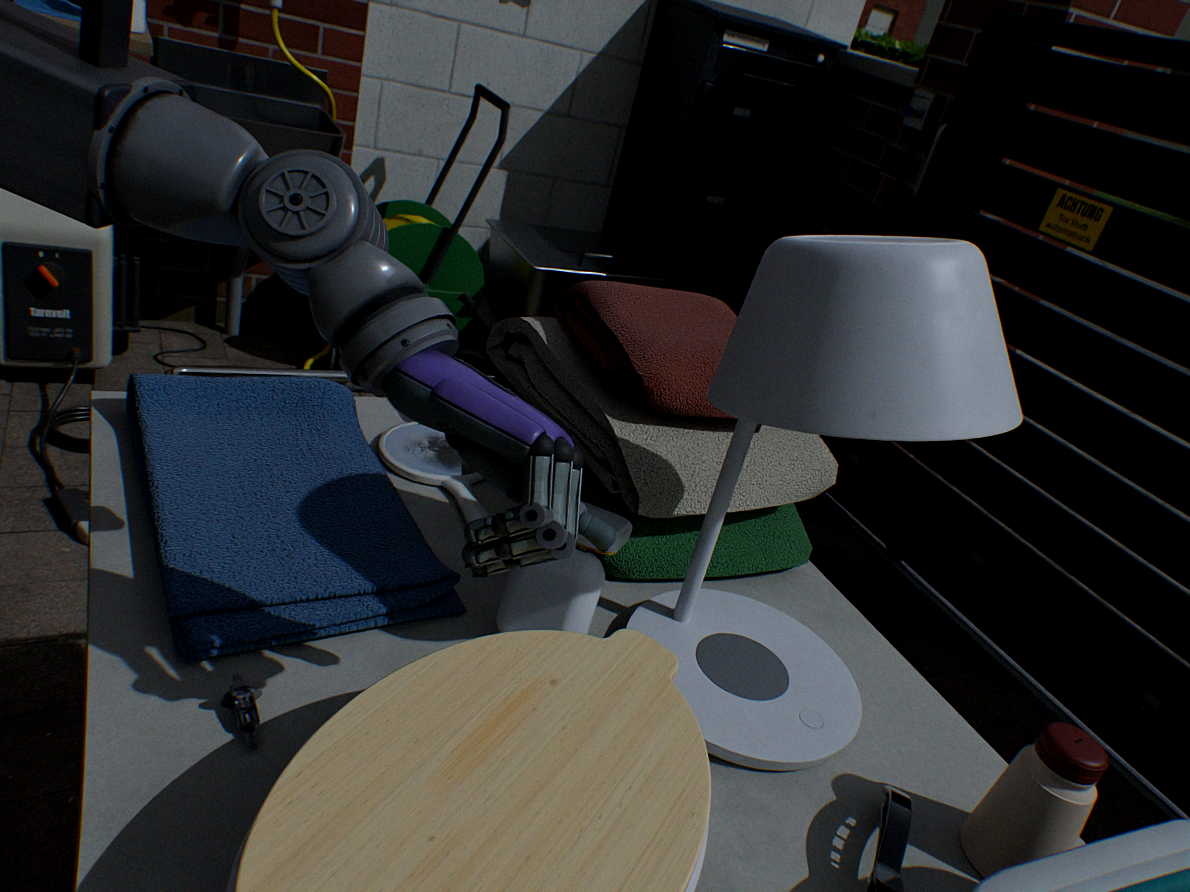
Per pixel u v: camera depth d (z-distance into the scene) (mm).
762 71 2788
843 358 527
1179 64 1912
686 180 2853
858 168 2931
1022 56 2235
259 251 483
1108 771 1996
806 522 2643
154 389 828
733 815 606
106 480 757
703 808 485
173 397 834
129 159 481
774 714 676
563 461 476
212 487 746
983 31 2329
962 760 711
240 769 546
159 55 2428
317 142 2374
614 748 506
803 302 543
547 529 470
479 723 498
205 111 501
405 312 477
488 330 2844
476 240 3062
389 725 483
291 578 671
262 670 617
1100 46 2053
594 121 3034
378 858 415
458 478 868
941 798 669
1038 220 2189
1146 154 1974
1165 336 1933
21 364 2264
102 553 680
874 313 525
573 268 2663
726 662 715
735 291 3154
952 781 687
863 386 522
